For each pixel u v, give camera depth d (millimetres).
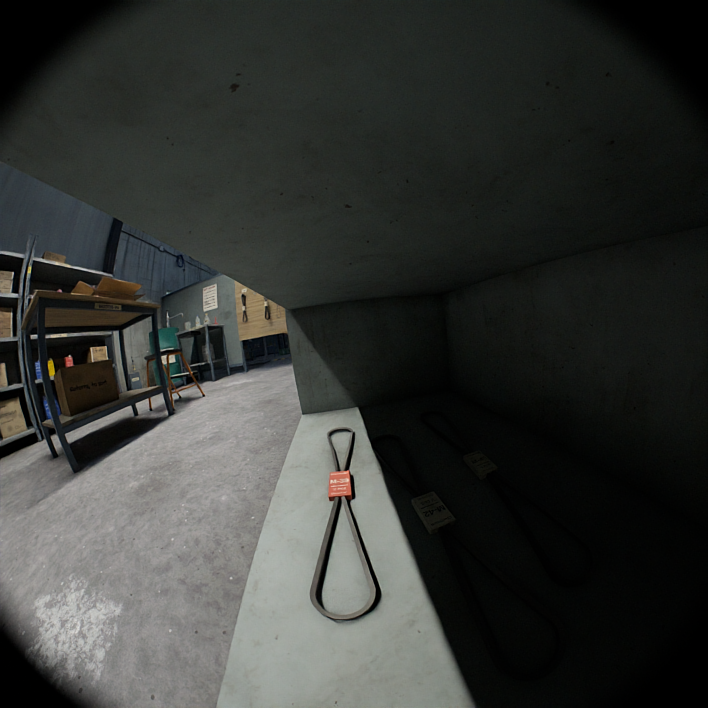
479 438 364
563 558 58
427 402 633
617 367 119
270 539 183
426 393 708
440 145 59
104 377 498
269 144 52
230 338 2781
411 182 100
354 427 534
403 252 251
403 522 207
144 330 2096
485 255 247
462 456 323
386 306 652
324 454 412
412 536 180
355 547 175
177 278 2925
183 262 2959
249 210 108
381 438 444
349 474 318
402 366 684
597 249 111
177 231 92
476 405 530
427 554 147
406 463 343
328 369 661
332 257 247
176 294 2533
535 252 196
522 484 199
